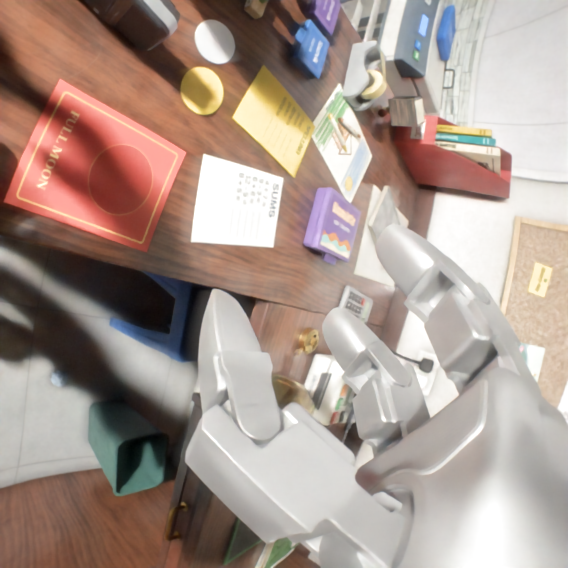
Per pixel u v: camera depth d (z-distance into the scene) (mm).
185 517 575
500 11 856
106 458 904
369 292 814
